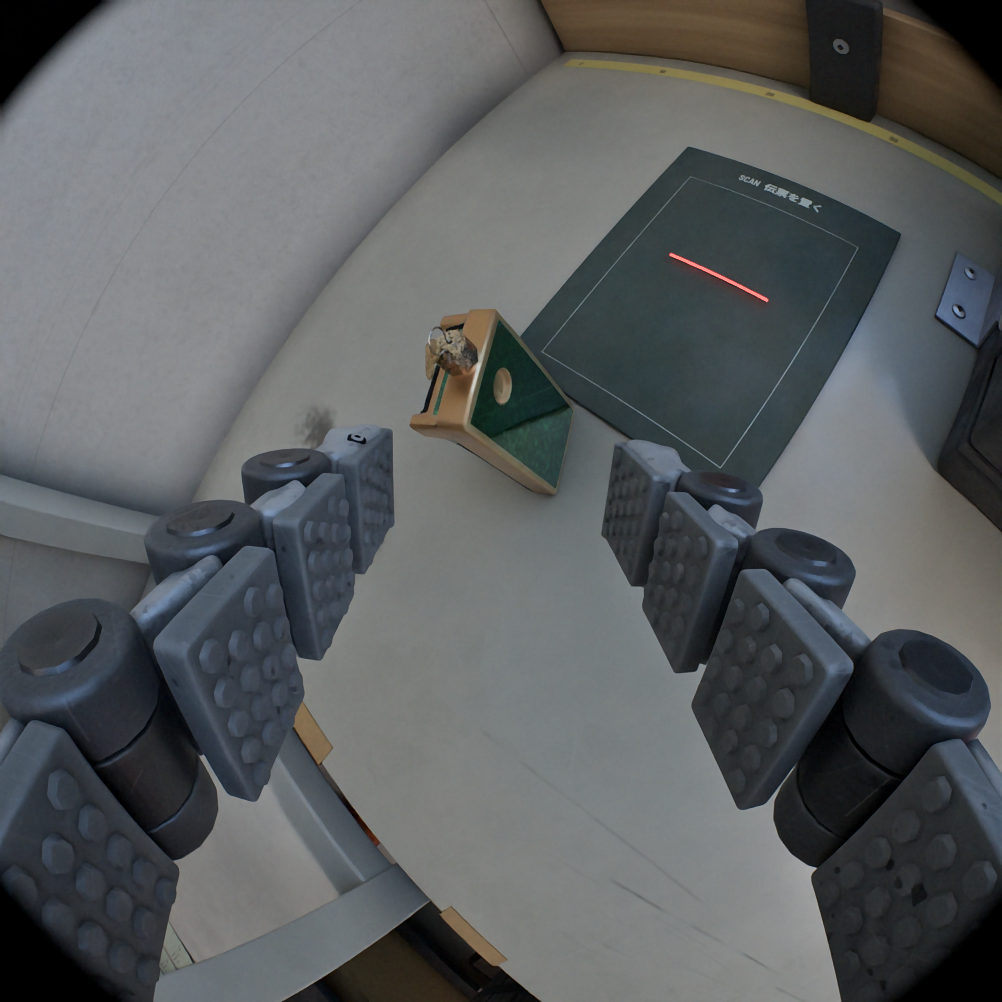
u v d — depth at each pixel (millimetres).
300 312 367
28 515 221
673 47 245
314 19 189
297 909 218
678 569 61
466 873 192
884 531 152
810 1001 93
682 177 227
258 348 358
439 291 288
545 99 305
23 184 127
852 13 106
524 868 181
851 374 170
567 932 162
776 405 182
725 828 151
